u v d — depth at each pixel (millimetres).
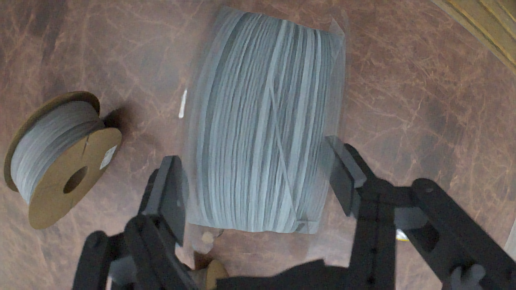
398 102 465
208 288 212
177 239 65
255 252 356
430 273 550
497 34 792
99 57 217
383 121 453
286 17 361
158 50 271
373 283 51
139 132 265
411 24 471
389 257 55
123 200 248
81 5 178
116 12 223
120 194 246
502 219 690
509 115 655
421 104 491
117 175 245
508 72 645
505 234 717
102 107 228
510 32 821
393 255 55
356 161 107
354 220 438
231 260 336
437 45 505
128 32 241
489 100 601
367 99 435
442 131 523
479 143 589
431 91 502
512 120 666
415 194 85
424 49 488
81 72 200
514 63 835
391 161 466
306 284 50
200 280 229
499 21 789
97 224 216
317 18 384
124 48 241
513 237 2445
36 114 79
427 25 490
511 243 2443
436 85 508
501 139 640
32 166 70
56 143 103
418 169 498
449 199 83
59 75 172
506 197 686
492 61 603
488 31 764
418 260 524
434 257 77
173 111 292
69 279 149
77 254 178
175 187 76
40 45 132
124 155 252
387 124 457
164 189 66
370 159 445
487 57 591
